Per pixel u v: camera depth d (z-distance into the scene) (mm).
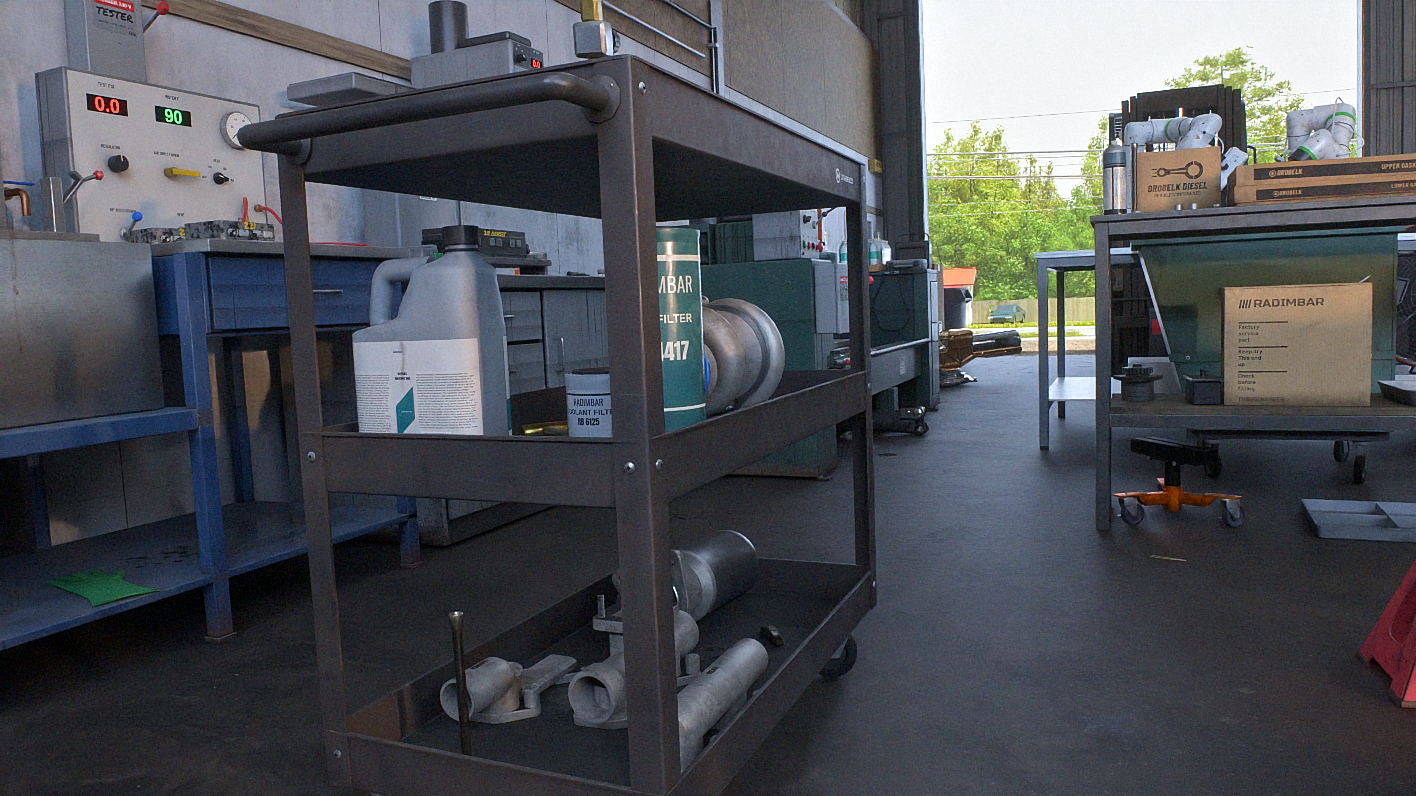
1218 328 3401
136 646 2139
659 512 983
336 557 2897
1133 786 1356
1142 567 2432
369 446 1115
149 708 1783
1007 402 6286
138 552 2367
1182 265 3429
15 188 2237
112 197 2403
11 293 1825
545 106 973
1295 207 2531
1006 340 7645
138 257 2071
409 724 1328
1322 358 2592
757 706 1250
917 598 2269
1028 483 3581
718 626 1731
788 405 1364
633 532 977
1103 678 1745
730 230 4268
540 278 3337
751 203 1651
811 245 3899
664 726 993
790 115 8229
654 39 5863
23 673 1986
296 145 1096
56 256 1905
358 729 1239
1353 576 2264
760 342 1664
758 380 1679
